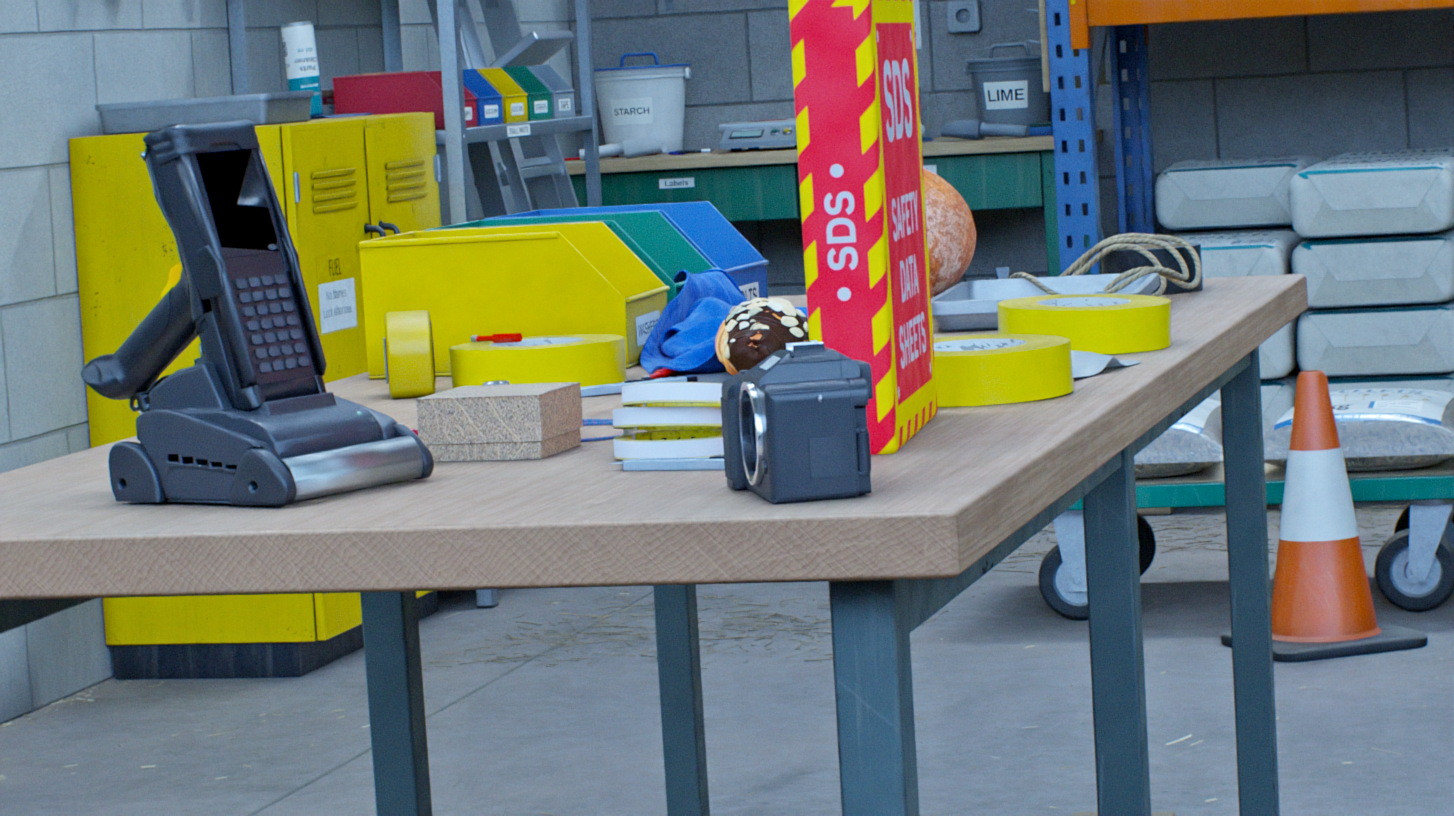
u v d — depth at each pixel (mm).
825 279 2518
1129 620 3173
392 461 2494
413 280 3400
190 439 2454
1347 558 6789
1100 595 3176
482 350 3173
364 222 7464
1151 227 9842
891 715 2269
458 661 7267
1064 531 7308
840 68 2502
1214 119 10009
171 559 2319
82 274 7222
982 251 10201
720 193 9766
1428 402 7225
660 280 3515
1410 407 7179
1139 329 3216
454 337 3397
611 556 2249
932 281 3769
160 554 2321
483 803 5852
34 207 7056
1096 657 3183
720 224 3869
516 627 7699
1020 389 2830
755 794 5797
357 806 5885
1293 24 9931
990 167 9586
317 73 7801
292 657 7208
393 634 3336
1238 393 4063
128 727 6744
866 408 2287
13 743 6640
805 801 5719
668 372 3239
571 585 2260
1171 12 8835
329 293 7260
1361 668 6589
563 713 6634
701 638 7390
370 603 3338
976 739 6146
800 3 2502
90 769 6339
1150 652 6907
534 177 9389
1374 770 5677
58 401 7131
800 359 2297
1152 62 10034
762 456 2287
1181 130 10034
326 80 8581
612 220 3544
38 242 7068
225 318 2468
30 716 6924
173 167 2480
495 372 3169
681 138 10164
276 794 6023
